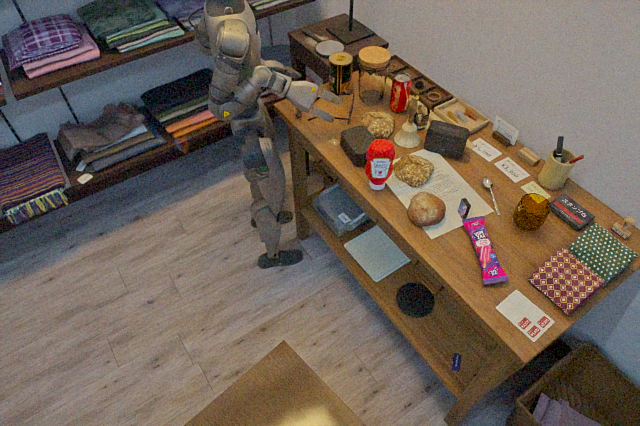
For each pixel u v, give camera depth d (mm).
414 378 1695
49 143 1888
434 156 1376
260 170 1559
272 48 2200
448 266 1127
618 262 1065
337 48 1658
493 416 1603
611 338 1472
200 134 2008
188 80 2105
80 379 1700
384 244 1786
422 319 1588
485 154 1380
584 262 1106
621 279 1096
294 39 1733
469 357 1498
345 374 1707
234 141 2547
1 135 1864
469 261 1135
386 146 1183
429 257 1144
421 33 1599
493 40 1352
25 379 1699
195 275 1991
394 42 1746
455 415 1487
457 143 1319
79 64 1570
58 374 1712
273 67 1652
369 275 1706
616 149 1173
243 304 1899
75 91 1925
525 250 1155
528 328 1018
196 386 1683
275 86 1284
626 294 1346
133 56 1606
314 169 2400
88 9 1661
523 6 1217
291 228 2152
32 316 1868
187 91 2049
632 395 1442
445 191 1285
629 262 1090
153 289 1948
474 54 1439
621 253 1073
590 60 1127
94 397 1657
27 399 1651
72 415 1616
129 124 1926
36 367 1729
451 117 1471
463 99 1570
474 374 1449
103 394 1664
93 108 2021
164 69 2095
